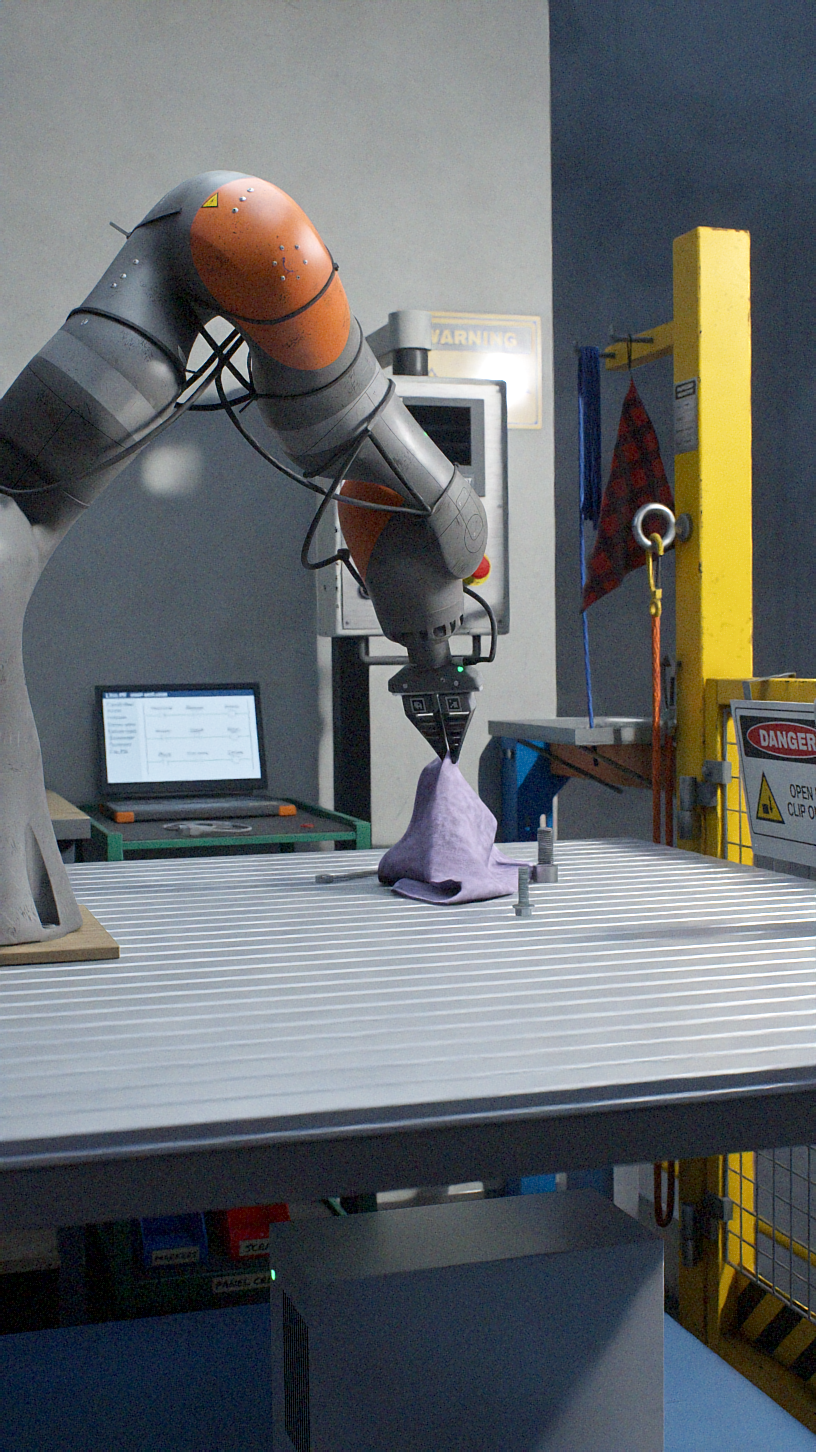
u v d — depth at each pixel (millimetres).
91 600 3269
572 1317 1883
